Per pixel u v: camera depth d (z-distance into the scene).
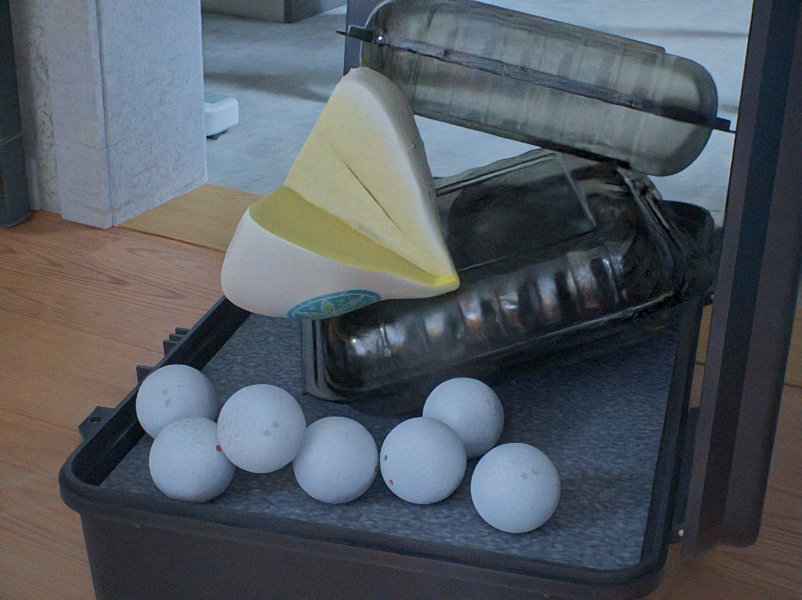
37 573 0.828
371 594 0.625
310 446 0.652
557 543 0.641
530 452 0.637
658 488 0.666
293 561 0.628
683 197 1.477
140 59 1.342
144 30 1.338
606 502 0.674
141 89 1.353
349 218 0.708
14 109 1.324
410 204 0.695
